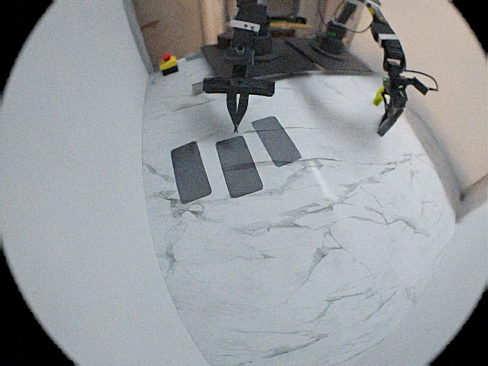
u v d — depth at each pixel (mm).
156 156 348
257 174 334
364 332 167
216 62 483
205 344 174
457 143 306
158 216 286
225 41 517
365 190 322
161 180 321
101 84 188
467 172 259
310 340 179
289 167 343
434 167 367
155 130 384
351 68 537
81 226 103
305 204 308
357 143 384
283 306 220
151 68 512
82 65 117
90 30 104
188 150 356
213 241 272
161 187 314
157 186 315
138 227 233
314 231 284
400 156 375
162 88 474
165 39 1719
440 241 238
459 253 135
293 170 341
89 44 119
